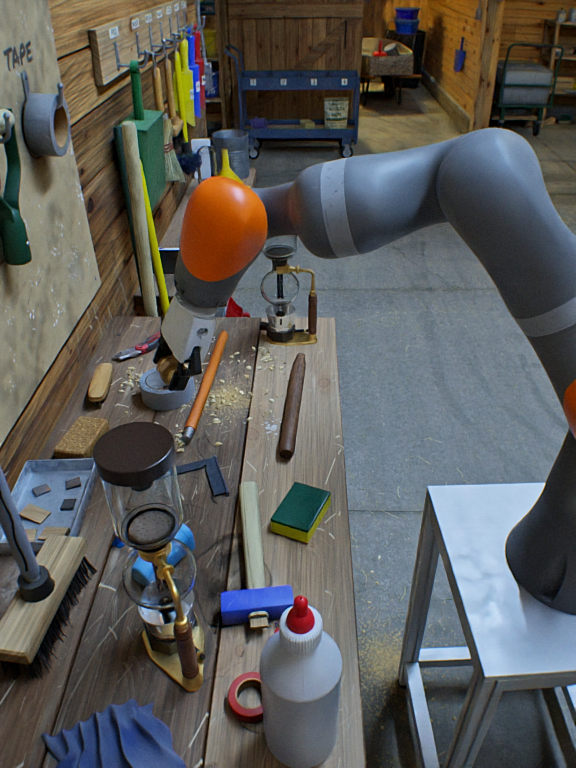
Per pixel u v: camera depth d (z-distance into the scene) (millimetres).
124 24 1660
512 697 1725
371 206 838
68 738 753
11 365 1062
